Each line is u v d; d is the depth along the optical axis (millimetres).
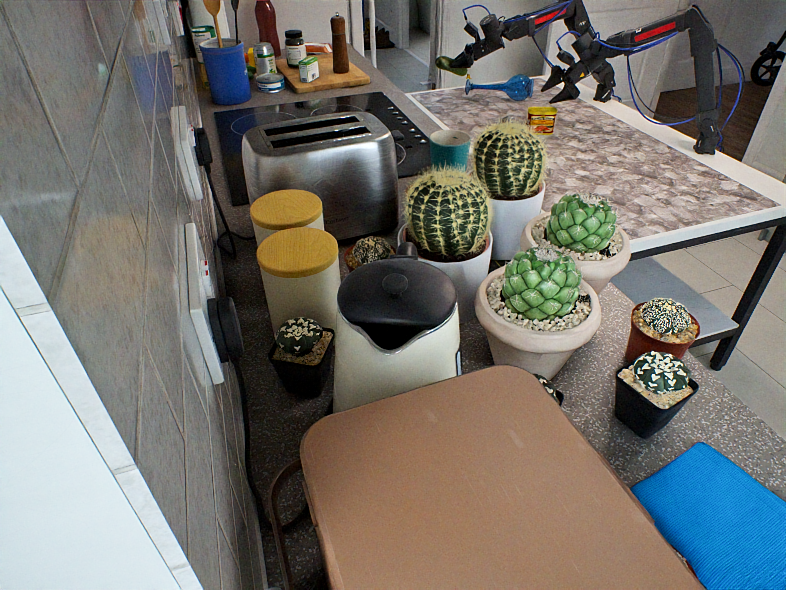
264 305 852
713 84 1649
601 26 3178
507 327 634
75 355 157
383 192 952
